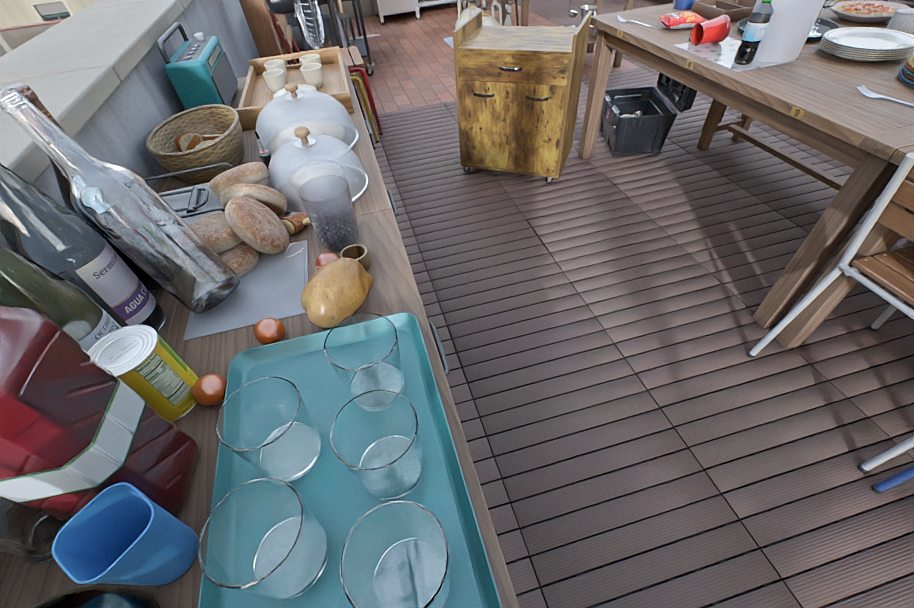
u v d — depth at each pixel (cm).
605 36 212.6
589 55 396.8
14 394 27.4
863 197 118.9
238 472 45.3
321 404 50.4
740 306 170.2
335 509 41.8
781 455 128.2
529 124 221.8
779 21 141.6
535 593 108.8
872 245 119.0
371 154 95.7
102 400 34.7
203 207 78.3
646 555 112.7
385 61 431.9
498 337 168.5
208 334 60.1
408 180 260.5
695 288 178.9
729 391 144.3
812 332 158.7
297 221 74.5
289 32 254.6
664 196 227.7
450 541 39.0
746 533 114.5
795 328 148.5
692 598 105.5
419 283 194.9
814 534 113.1
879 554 108.9
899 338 155.4
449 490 42.3
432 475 43.4
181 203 79.9
